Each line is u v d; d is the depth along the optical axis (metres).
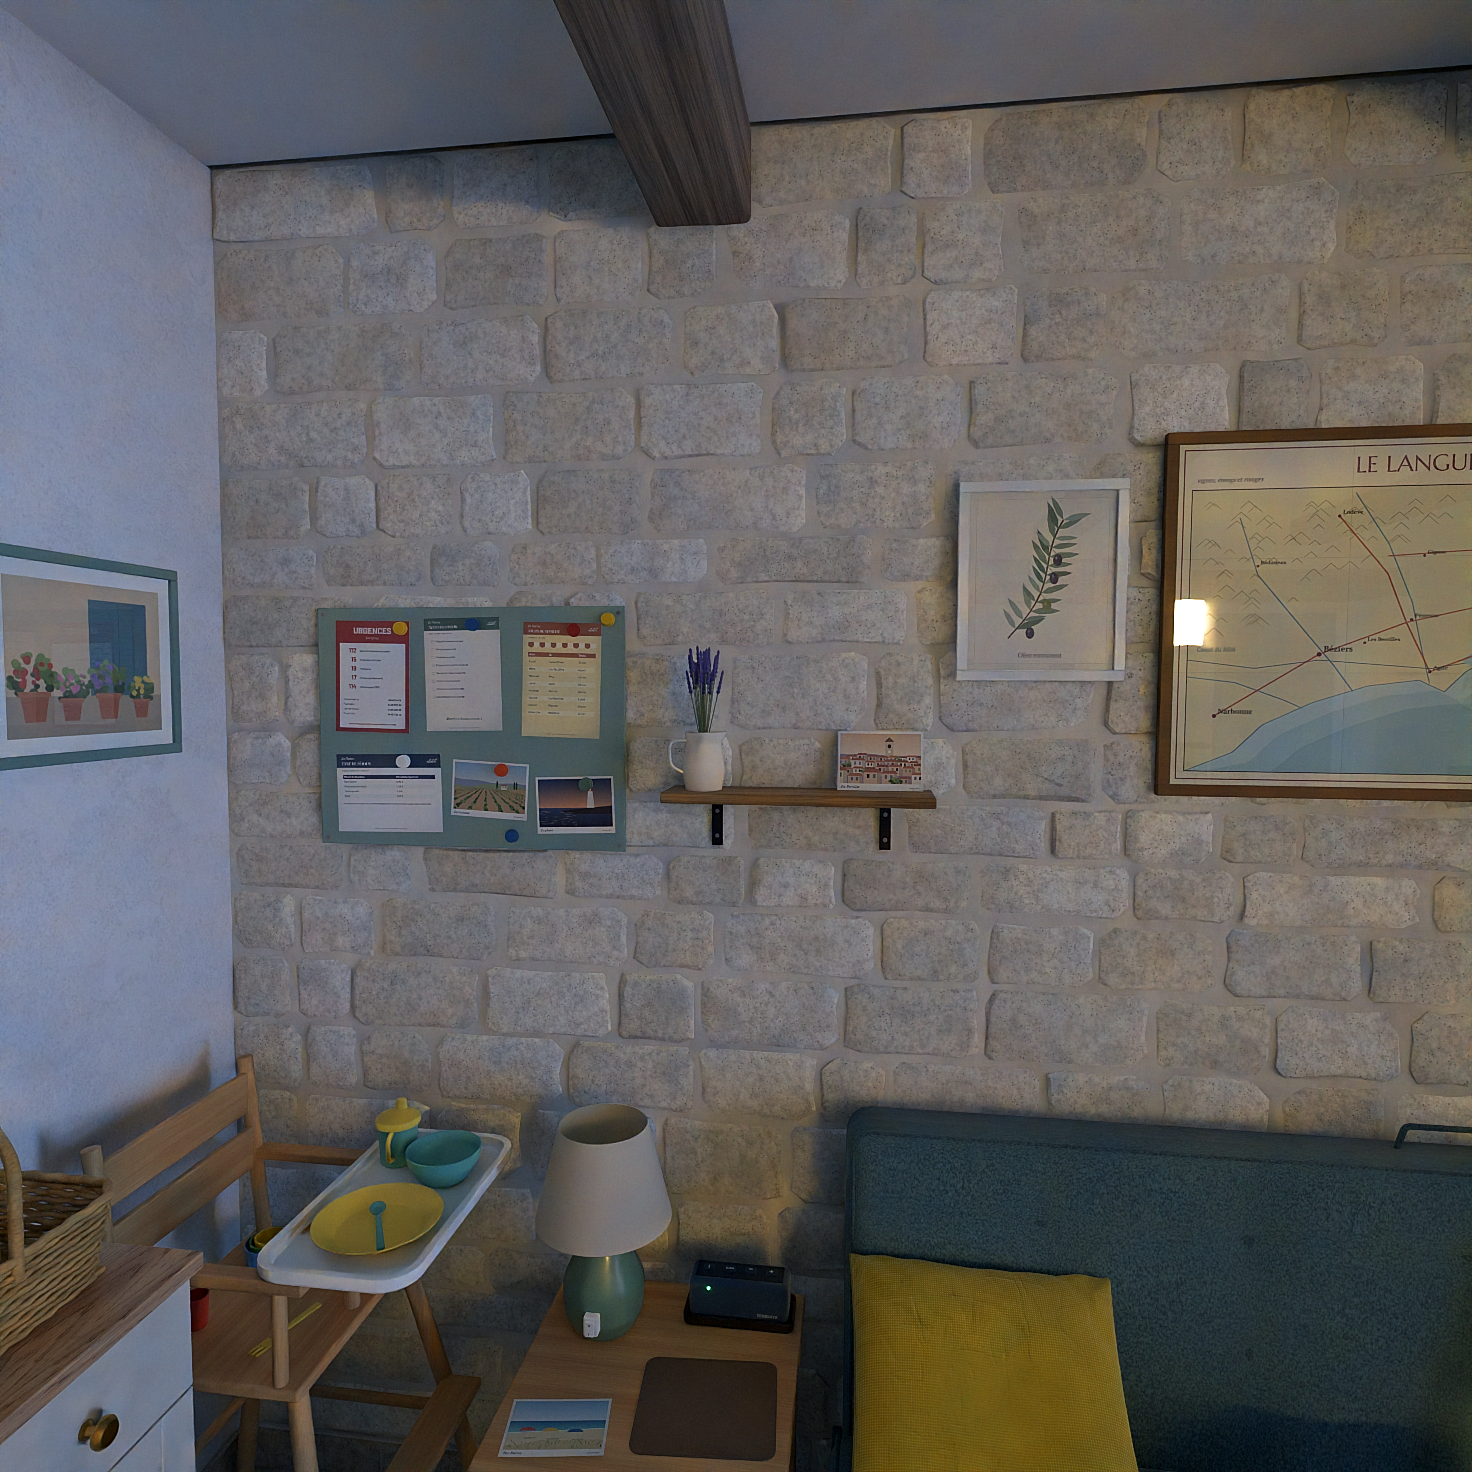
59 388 1.448
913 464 1.614
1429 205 1.479
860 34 1.396
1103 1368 1.317
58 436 1.447
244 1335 1.445
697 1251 1.749
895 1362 1.332
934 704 1.641
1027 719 1.615
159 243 1.647
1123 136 1.534
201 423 1.756
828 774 1.674
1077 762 1.601
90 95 1.499
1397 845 1.538
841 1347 1.717
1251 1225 1.442
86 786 1.507
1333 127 1.502
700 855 1.714
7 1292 1.016
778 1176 1.724
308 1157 1.686
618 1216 1.482
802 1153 1.707
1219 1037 1.596
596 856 1.736
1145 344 1.554
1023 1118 1.575
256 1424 1.804
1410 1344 1.391
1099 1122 1.563
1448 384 1.493
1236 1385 1.425
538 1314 1.807
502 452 1.725
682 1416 1.381
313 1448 1.347
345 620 1.765
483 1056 1.784
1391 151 1.483
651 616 1.692
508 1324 1.812
